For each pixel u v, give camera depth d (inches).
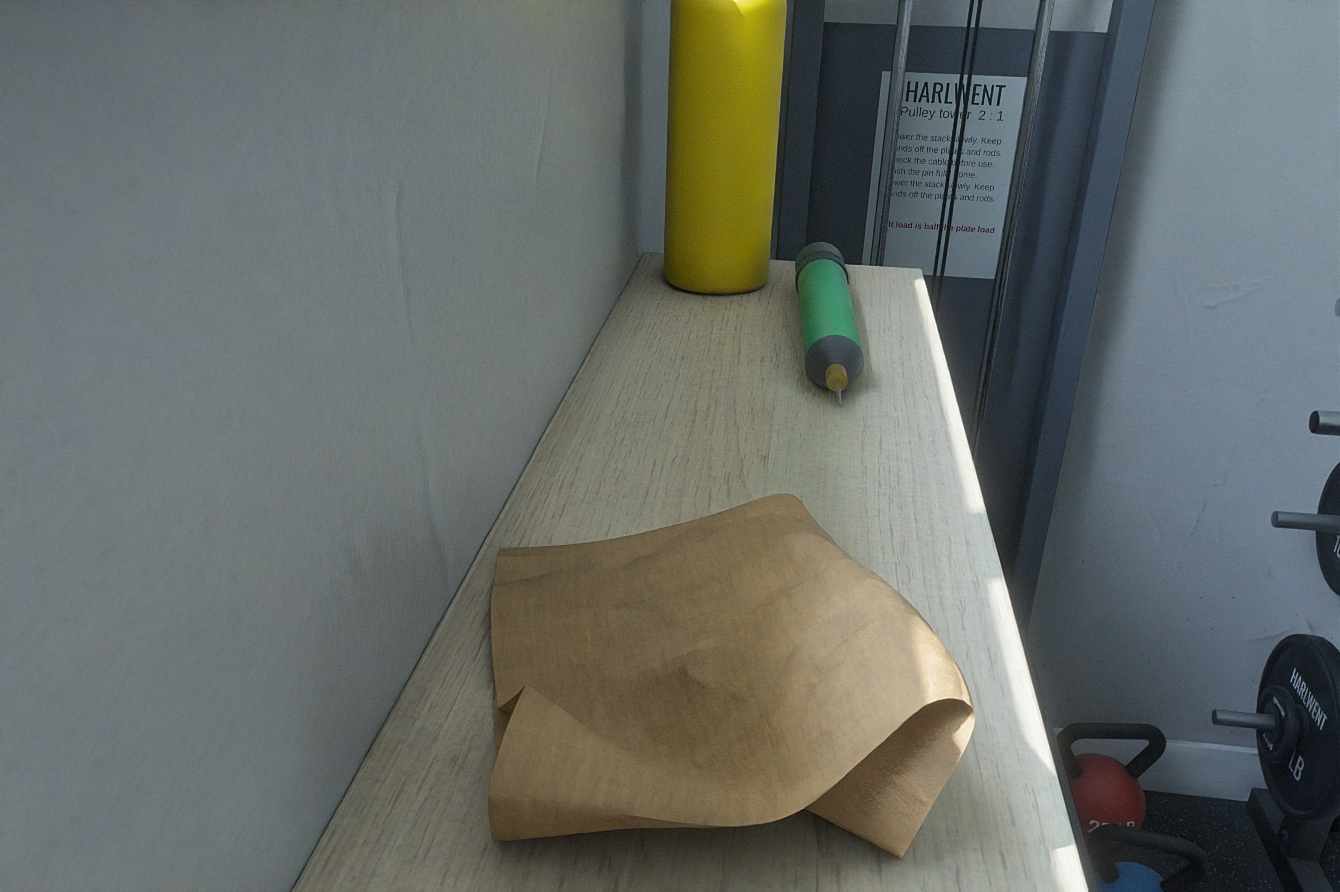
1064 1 59.79
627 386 23.89
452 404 15.69
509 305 18.37
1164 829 76.91
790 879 11.75
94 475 7.65
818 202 63.09
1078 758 75.35
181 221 8.47
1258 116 60.93
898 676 11.24
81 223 7.30
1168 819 77.78
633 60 28.84
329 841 12.06
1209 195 63.03
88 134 7.29
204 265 8.85
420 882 11.59
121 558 8.05
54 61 6.91
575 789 11.31
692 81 27.48
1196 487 70.65
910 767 11.38
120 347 7.83
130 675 8.28
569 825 11.45
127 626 8.19
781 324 27.79
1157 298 65.89
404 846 12.03
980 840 12.32
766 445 21.39
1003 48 58.37
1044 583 75.04
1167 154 62.39
